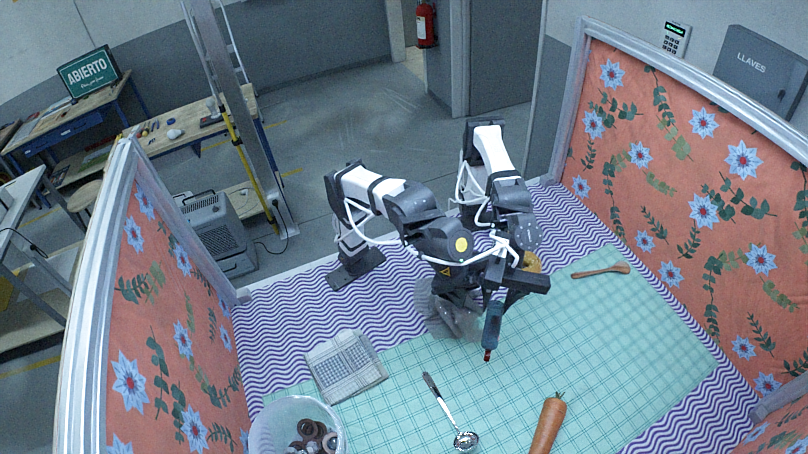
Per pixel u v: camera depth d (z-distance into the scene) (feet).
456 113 10.979
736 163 2.183
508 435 2.607
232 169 10.532
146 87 11.801
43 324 6.468
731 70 2.933
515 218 2.283
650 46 2.519
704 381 2.554
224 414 2.430
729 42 2.823
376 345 3.301
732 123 2.111
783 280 1.983
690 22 3.368
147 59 11.173
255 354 3.331
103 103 9.337
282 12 12.009
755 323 2.295
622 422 2.500
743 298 2.387
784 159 1.784
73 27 9.268
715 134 2.288
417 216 2.077
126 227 2.062
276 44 12.735
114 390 1.352
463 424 2.721
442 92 11.220
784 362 2.031
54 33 9.057
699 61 3.477
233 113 6.103
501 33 9.413
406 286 3.712
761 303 2.213
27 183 6.347
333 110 12.194
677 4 3.423
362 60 14.390
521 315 3.333
